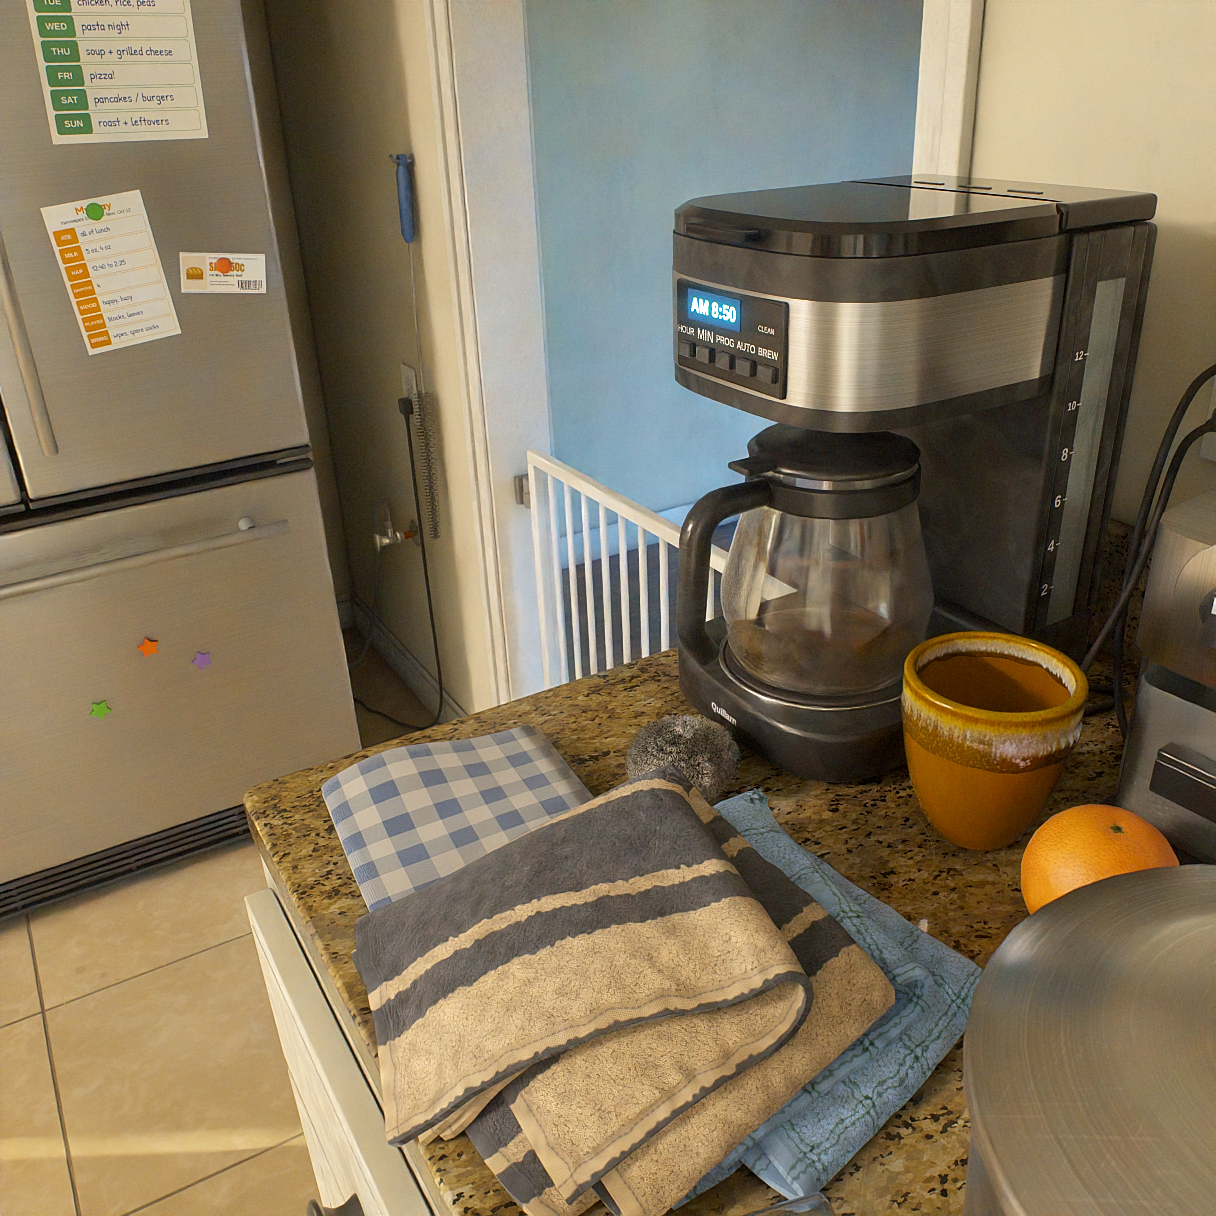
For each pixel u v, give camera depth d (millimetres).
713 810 605
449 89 1623
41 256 1555
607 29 2732
